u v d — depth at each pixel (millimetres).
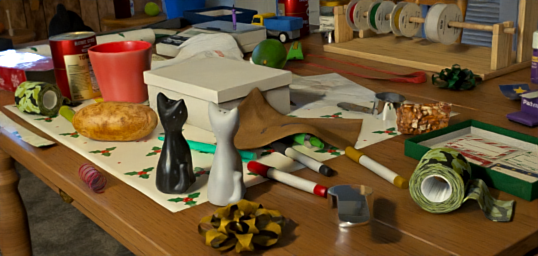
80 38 1130
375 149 856
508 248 600
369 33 1545
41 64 1249
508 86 1091
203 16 1868
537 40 1104
